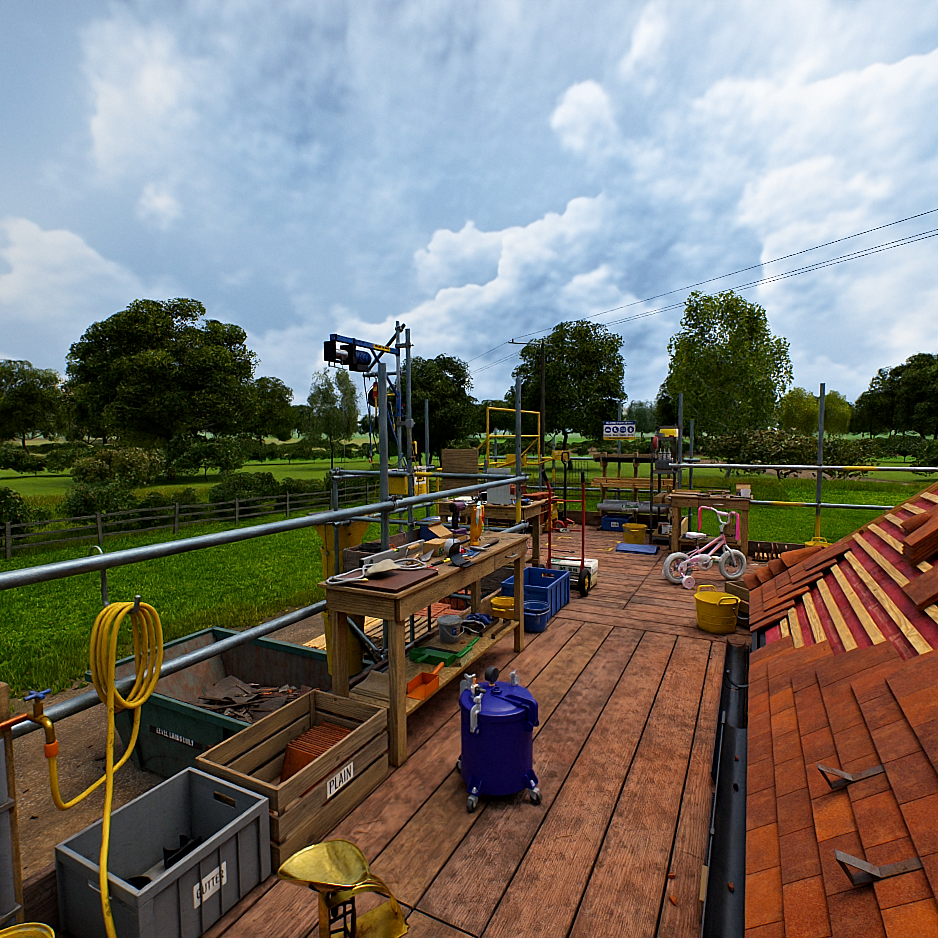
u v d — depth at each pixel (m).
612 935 1.628
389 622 2.431
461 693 2.406
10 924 1.473
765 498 31.856
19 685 8.781
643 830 2.059
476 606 3.882
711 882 1.519
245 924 1.674
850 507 6.158
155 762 6.437
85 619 12.055
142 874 1.847
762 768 1.725
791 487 41.033
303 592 13.923
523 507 5.212
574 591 5.214
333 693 2.607
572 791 2.287
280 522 2.414
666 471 7.288
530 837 2.027
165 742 6.279
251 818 1.770
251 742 2.246
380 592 2.400
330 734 2.422
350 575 2.626
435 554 3.096
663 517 8.502
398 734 2.454
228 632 8.122
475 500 5.757
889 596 2.330
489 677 2.361
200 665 7.901
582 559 5.169
